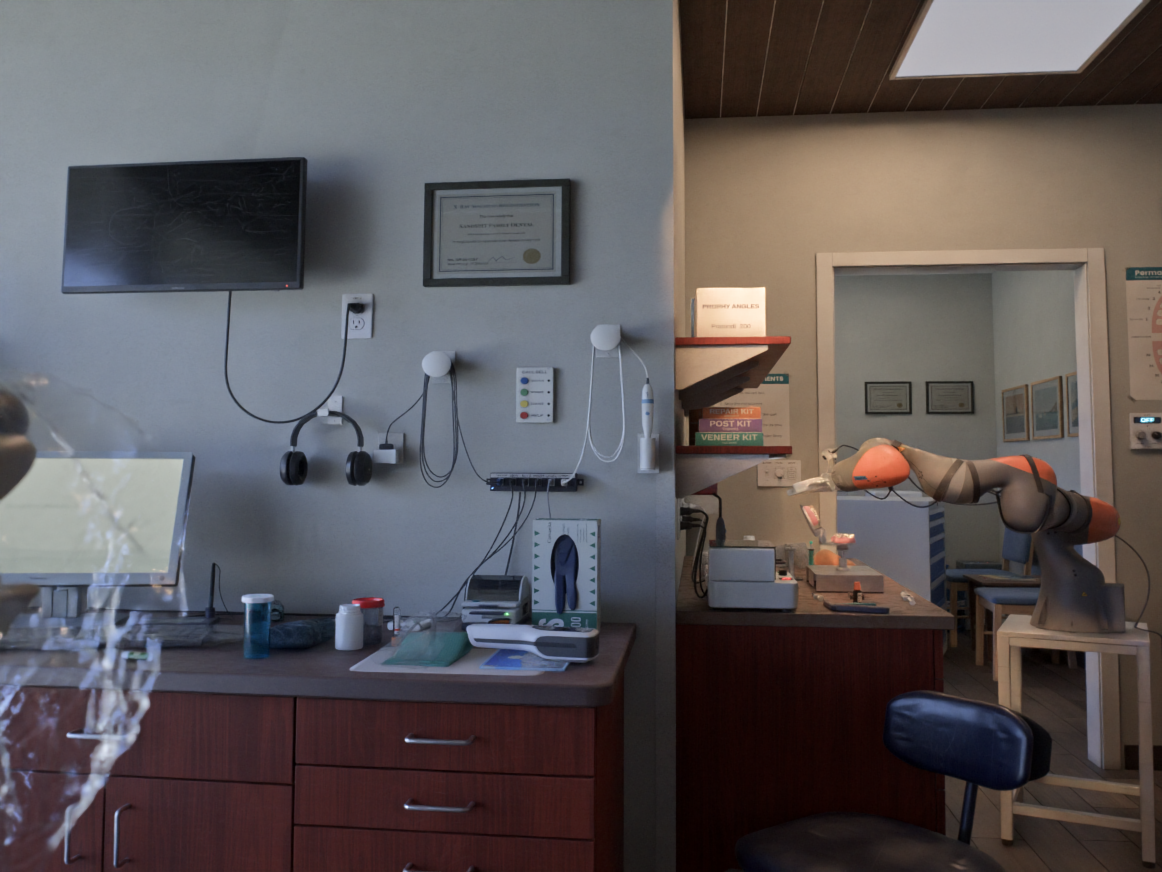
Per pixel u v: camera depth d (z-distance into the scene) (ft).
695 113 12.715
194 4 7.598
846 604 7.023
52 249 7.575
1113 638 9.046
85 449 7.411
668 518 6.852
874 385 23.215
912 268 12.540
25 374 7.519
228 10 7.559
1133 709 11.711
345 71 7.405
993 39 10.319
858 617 6.846
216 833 5.114
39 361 7.513
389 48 7.378
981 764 5.801
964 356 23.070
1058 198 12.285
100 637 5.753
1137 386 11.995
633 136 7.103
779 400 12.492
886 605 7.291
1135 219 12.155
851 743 6.784
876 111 12.598
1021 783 5.560
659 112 7.095
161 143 7.536
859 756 6.771
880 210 12.533
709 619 6.964
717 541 7.501
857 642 6.833
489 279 7.080
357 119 7.363
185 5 7.606
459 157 7.245
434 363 6.917
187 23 7.592
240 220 7.008
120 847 5.170
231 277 6.982
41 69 7.710
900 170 12.543
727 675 6.919
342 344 7.237
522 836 4.953
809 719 6.830
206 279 7.003
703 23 10.110
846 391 23.326
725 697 6.908
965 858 5.348
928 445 23.007
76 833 5.204
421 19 7.366
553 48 7.226
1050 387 19.148
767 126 12.789
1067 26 9.991
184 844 5.130
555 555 6.366
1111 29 10.046
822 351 12.444
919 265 12.418
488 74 7.269
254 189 7.014
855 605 6.970
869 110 12.565
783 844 5.564
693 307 8.128
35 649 5.654
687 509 7.810
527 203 7.108
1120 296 12.105
